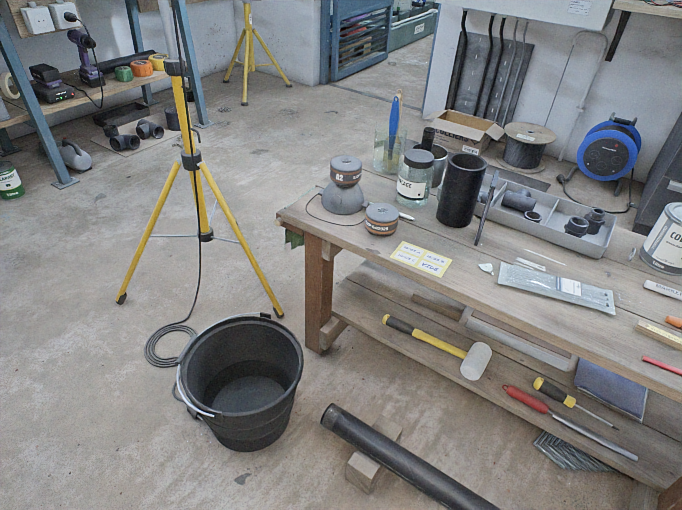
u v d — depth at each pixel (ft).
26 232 6.046
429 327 4.411
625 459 3.458
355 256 5.972
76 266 5.573
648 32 6.823
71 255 5.728
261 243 6.094
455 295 3.102
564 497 3.691
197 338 3.793
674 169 5.848
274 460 3.820
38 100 6.797
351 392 4.367
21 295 5.155
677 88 6.970
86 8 8.272
